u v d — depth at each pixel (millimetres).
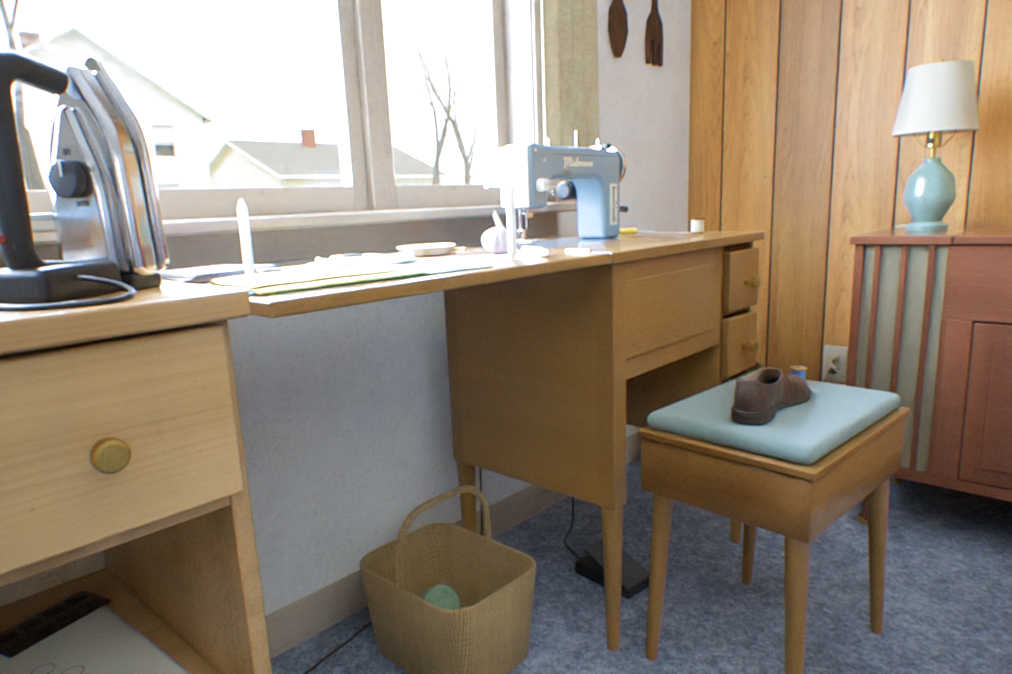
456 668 1189
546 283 1260
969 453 1558
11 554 522
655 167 2208
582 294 1209
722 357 1516
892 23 1884
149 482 591
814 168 2088
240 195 1312
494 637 1221
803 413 1157
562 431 1300
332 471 1427
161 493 599
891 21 1885
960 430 1563
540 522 1880
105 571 1013
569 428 1286
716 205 2320
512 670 1288
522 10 1717
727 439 1091
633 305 1226
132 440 577
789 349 2241
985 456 1535
